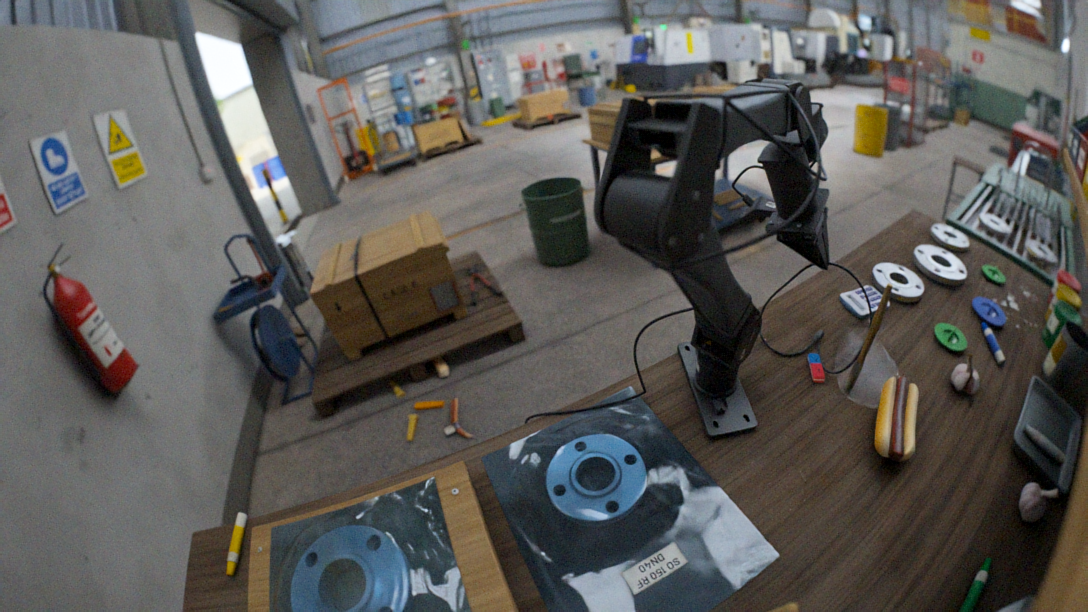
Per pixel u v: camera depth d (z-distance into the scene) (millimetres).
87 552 431
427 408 1756
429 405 1754
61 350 619
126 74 1055
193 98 1820
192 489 1064
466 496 400
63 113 640
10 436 314
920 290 532
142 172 1235
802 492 365
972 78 4645
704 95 250
